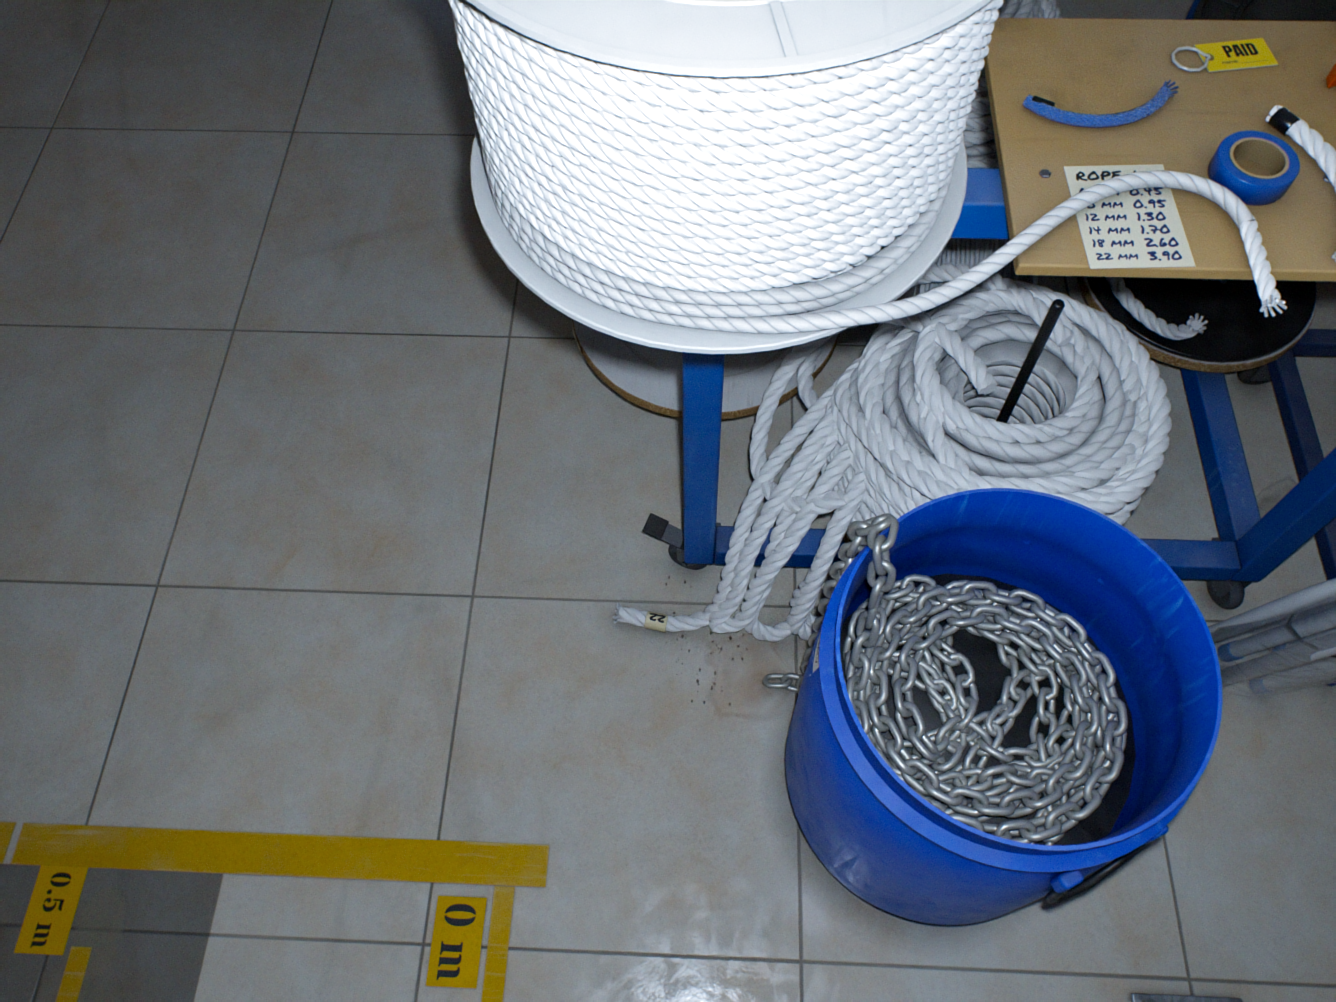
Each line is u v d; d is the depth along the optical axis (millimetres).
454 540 1513
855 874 1118
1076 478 1085
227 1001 1230
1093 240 763
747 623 1357
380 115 1933
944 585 1143
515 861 1298
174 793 1347
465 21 603
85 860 1308
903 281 723
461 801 1336
